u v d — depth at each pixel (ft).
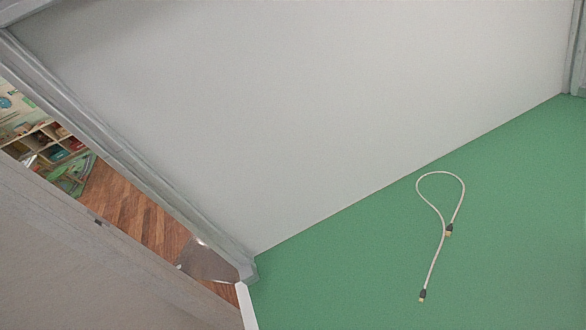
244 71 1.815
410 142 2.585
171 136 1.885
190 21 1.586
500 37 2.292
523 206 2.166
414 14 1.968
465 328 1.746
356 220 2.616
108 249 3.079
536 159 2.418
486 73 2.441
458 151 2.784
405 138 2.541
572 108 2.675
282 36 1.776
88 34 1.478
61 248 2.925
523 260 1.903
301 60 1.891
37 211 2.633
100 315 3.567
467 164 2.633
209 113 1.884
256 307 2.338
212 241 2.295
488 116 2.725
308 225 2.736
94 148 1.648
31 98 1.433
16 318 3.204
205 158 2.043
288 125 2.112
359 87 2.131
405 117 2.416
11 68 1.371
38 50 1.449
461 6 2.046
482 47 2.288
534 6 2.239
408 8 1.933
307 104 2.071
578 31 2.449
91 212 3.166
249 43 1.738
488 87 2.532
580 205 2.027
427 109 2.446
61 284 3.152
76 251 2.996
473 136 2.807
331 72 2.000
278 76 1.899
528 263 1.880
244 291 2.500
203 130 1.931
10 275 2.907
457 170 2.624
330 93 2.082
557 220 2.009
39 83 1.411
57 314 3.352
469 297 1.858
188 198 2.144
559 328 1.596
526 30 2.336
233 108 1.917
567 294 1.692
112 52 1.549
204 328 4.358
